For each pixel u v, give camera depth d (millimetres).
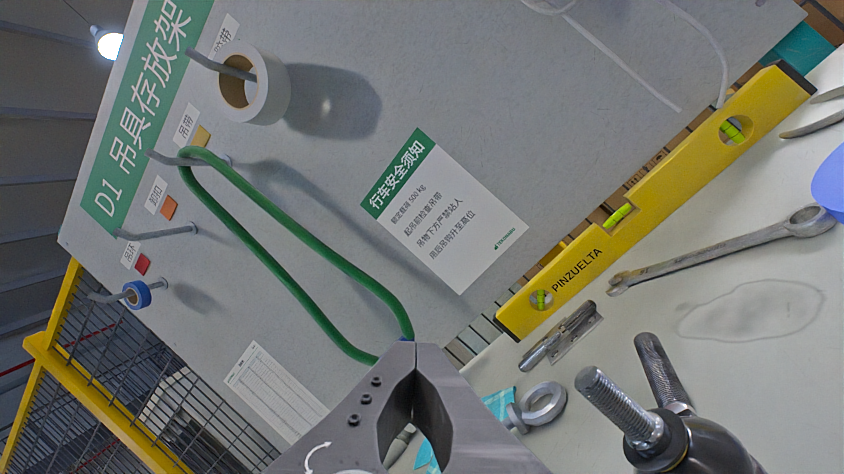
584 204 515
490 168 537
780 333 211
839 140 289
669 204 425
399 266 624
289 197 648
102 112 715
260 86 506
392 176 583
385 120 562
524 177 528
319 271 673
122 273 827
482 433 106
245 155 650
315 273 677
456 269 596
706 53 432
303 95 588
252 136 635
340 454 95
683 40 435
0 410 7958
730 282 272
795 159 316
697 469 146
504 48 490
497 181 540
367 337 684
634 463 161
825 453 155
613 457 242
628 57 454
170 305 811
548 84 487
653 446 154
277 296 718
